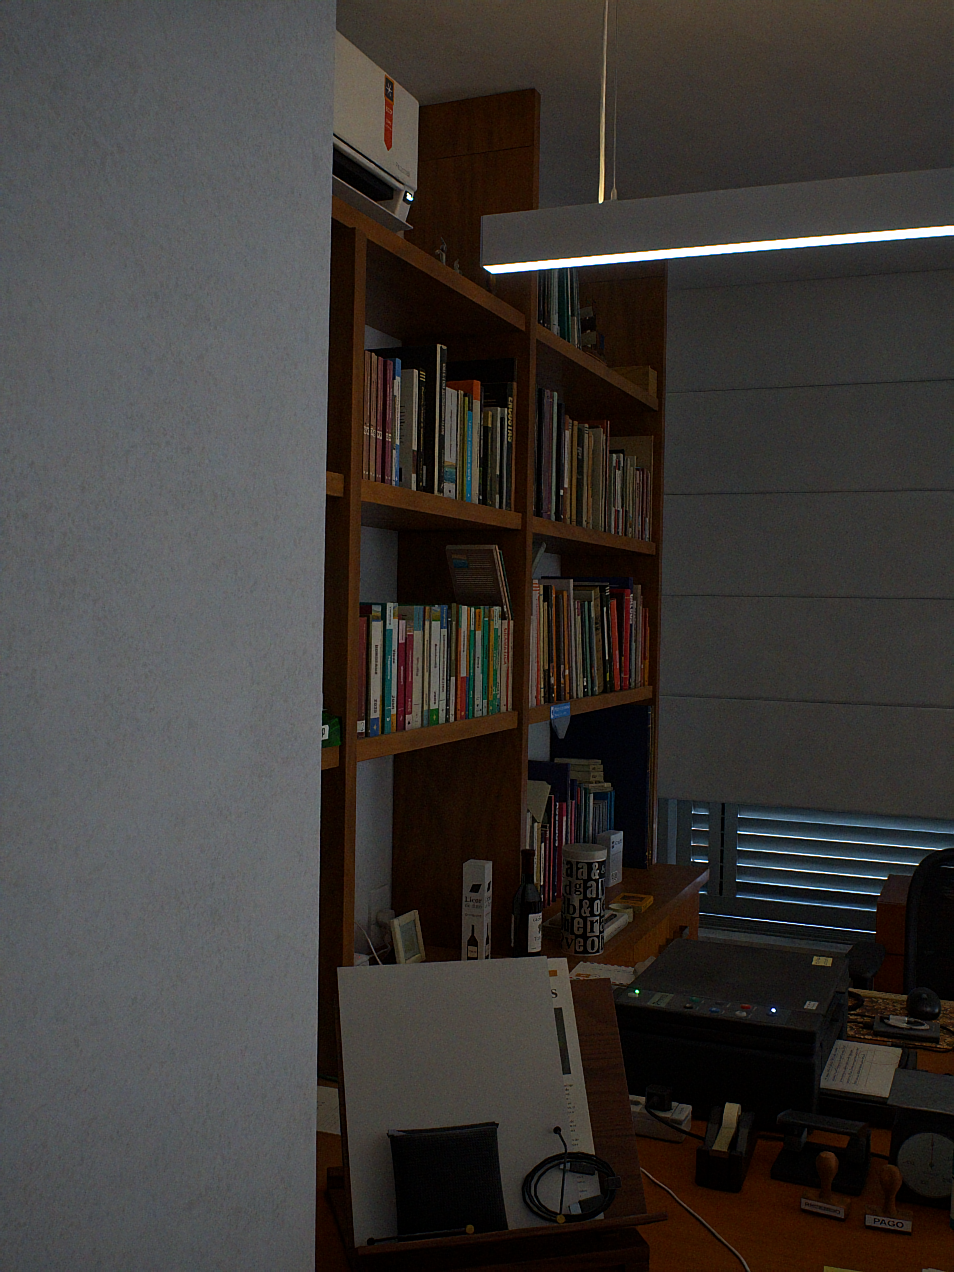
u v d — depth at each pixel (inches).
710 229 65.27
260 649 37.43
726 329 162.66
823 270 153.42
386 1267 50.48
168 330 32.91
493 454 97.80
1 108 27.14
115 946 31.53
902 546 154.16
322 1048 75.67
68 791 29.81
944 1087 60.70
